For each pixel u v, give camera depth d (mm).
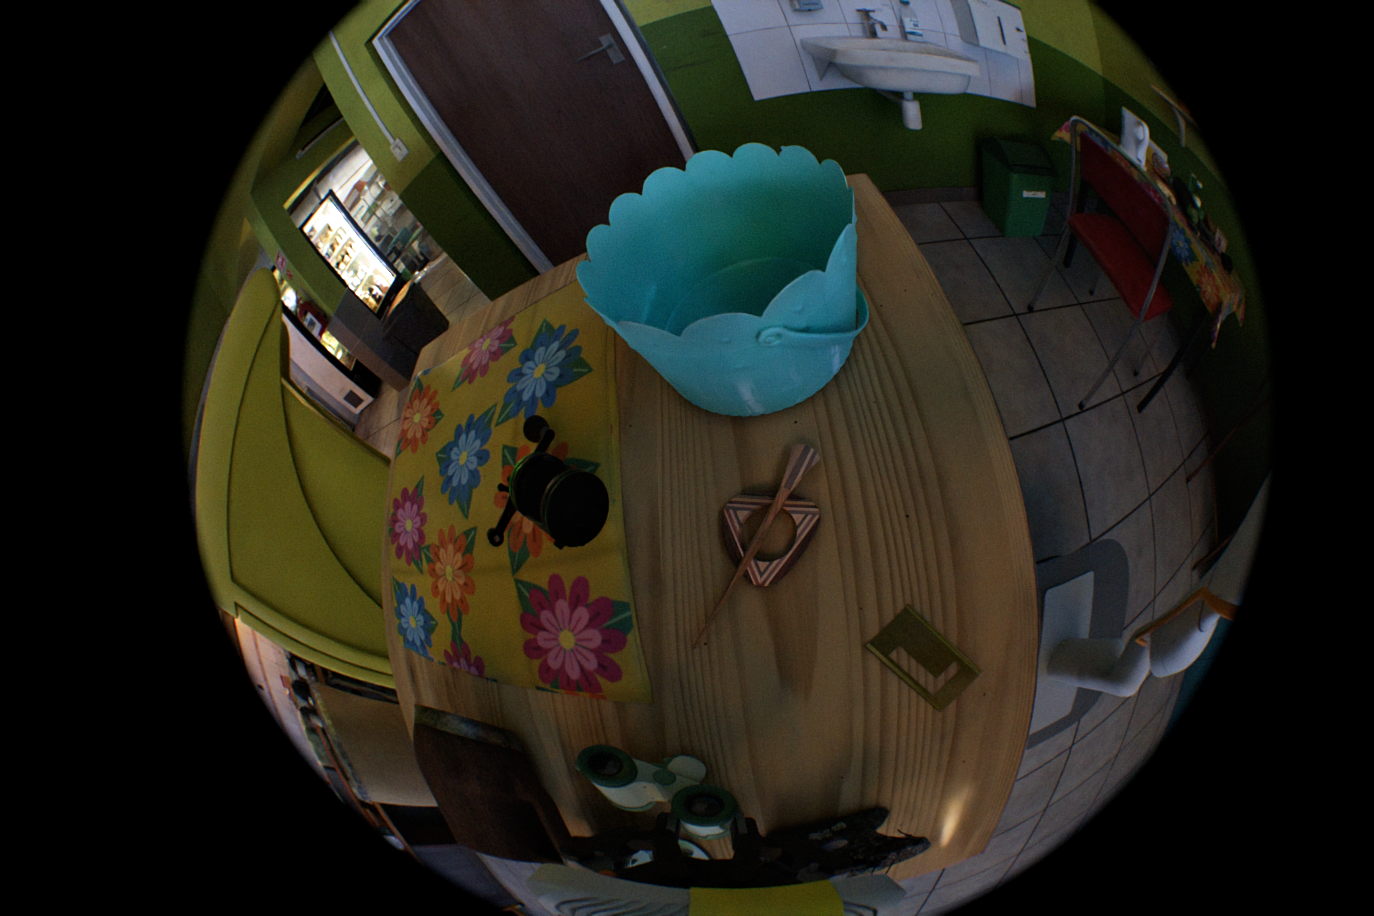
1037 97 644
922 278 306
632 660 232
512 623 268
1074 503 712
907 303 300
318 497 340
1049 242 1087
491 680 245
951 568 204
